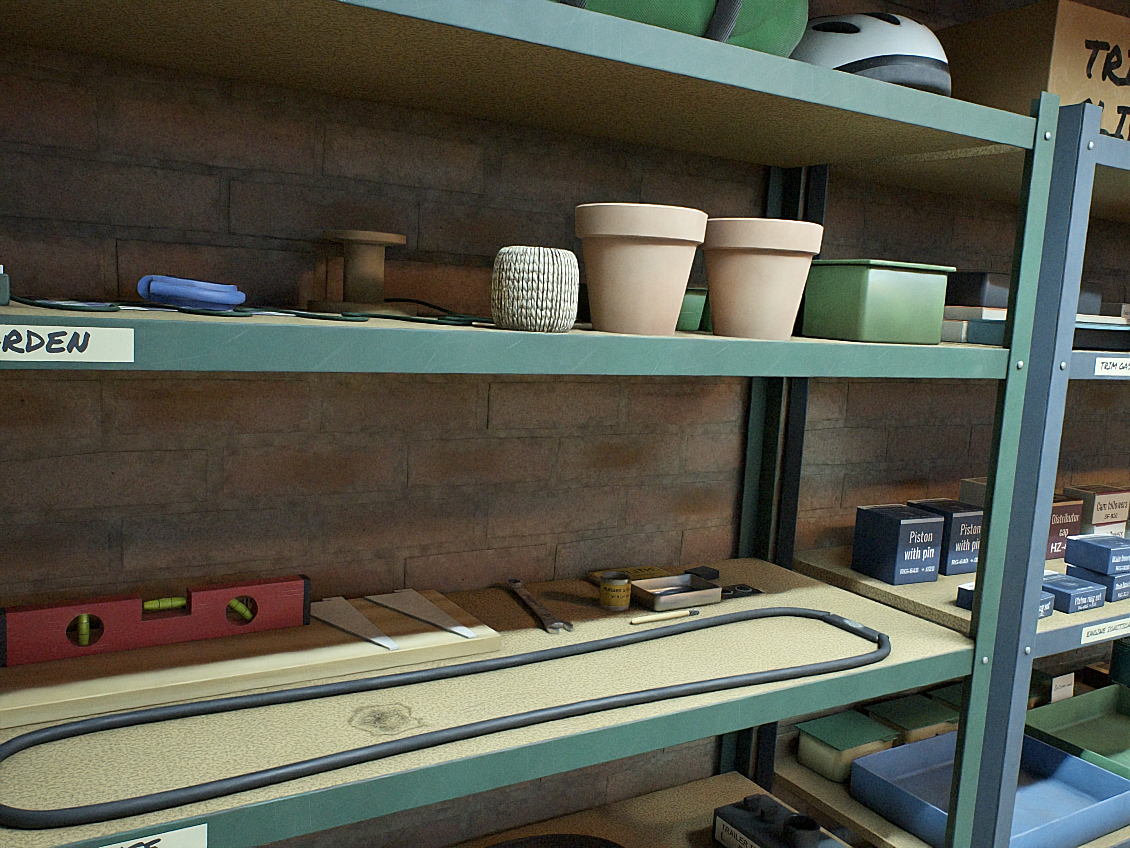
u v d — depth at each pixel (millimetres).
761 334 991
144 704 887
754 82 882
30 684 879
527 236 1277
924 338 1119
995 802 1254
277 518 1158
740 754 1589
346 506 1201
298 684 957
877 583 1437
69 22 847
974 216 1739
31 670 910
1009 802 1262
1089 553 1426
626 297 909
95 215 1011
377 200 1166
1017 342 1133
